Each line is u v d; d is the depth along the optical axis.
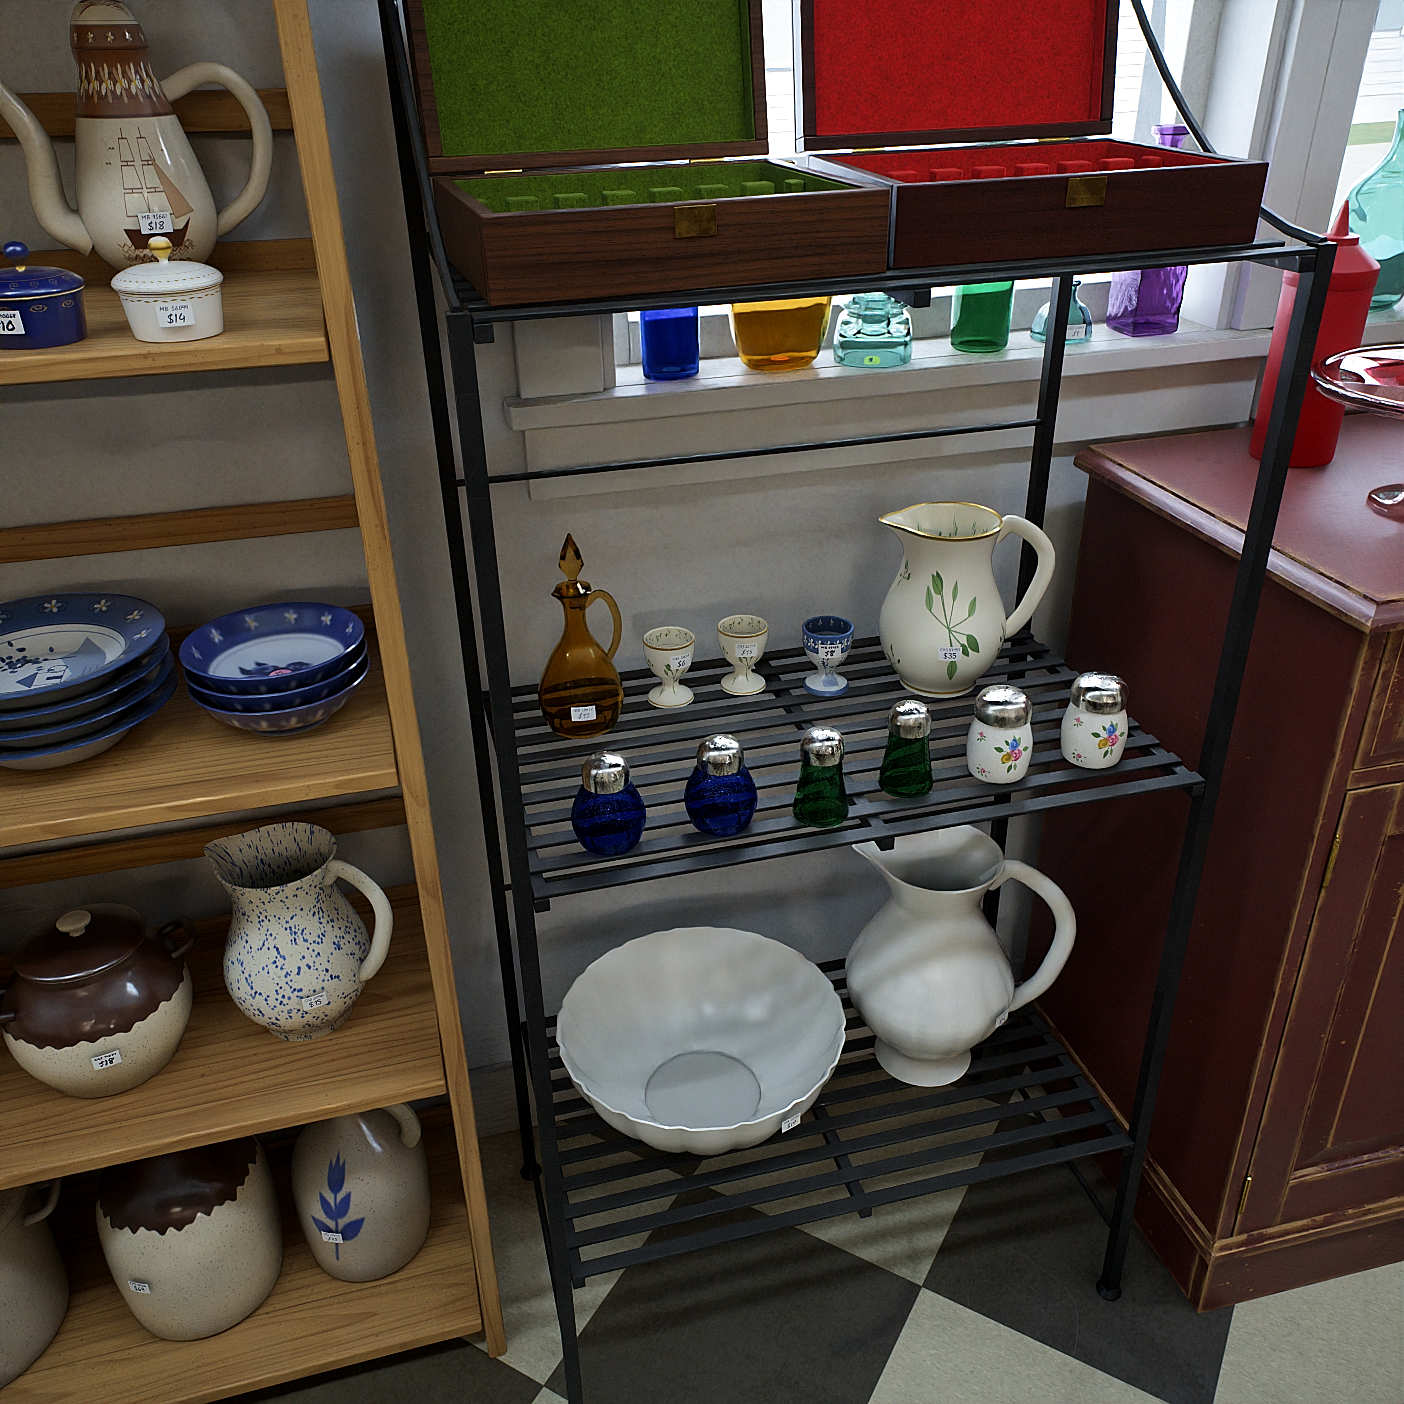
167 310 0.833
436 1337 1.346
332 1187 1.327
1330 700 1.058
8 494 1.152
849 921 1.655
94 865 1.305
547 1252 1.385
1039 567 1.204
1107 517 1.340
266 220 1.103
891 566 1.423
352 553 1.257
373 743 1.060
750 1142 1.228
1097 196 0.875
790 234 0.828
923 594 1.188
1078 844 1.499
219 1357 1.327
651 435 1.263
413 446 1.224
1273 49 1.263
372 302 1.155
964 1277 1.454
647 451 1.270
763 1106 1.345
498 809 1.438
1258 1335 1.389
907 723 1.056
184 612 1.242
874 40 1.037
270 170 1.020
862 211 0.835
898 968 1.307
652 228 0.799
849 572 1.412
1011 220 0.871
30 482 1.152
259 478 1.201
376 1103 1.178
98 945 1.144
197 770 1.028
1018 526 1.184
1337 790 1.079
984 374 1.300
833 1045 1.309
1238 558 1.113
